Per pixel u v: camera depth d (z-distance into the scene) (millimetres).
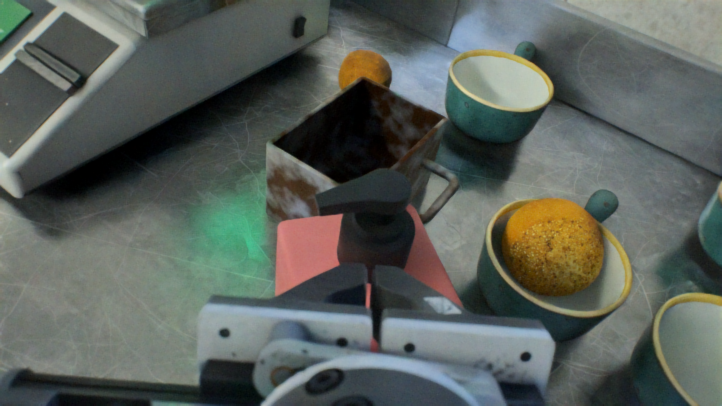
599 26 563
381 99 476
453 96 532
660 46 542
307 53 631
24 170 395
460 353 135
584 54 588
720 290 461
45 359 343
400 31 697
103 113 427
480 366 136
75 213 426
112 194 444
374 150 515
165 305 381
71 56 418
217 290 395
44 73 406
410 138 482
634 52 556
